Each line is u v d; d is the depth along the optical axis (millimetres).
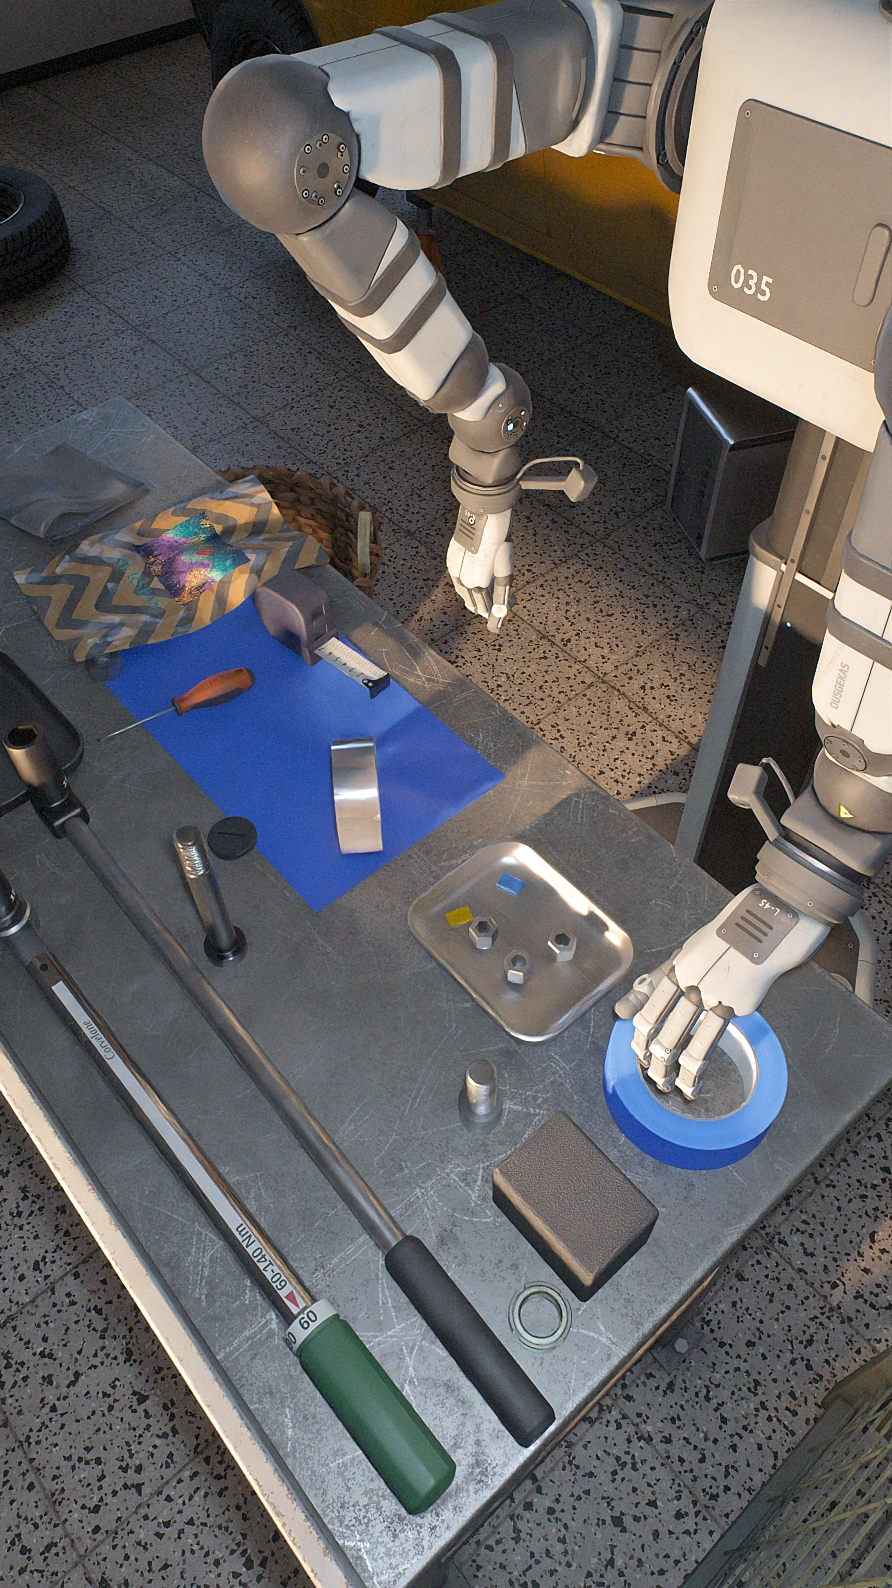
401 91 636
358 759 815
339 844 878
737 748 1313
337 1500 606
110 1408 1395
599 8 697
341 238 677
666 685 2151
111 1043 748
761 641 1180
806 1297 1460
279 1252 666
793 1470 1268
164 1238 694
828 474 1001
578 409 2738
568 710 2116
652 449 2629
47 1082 759
